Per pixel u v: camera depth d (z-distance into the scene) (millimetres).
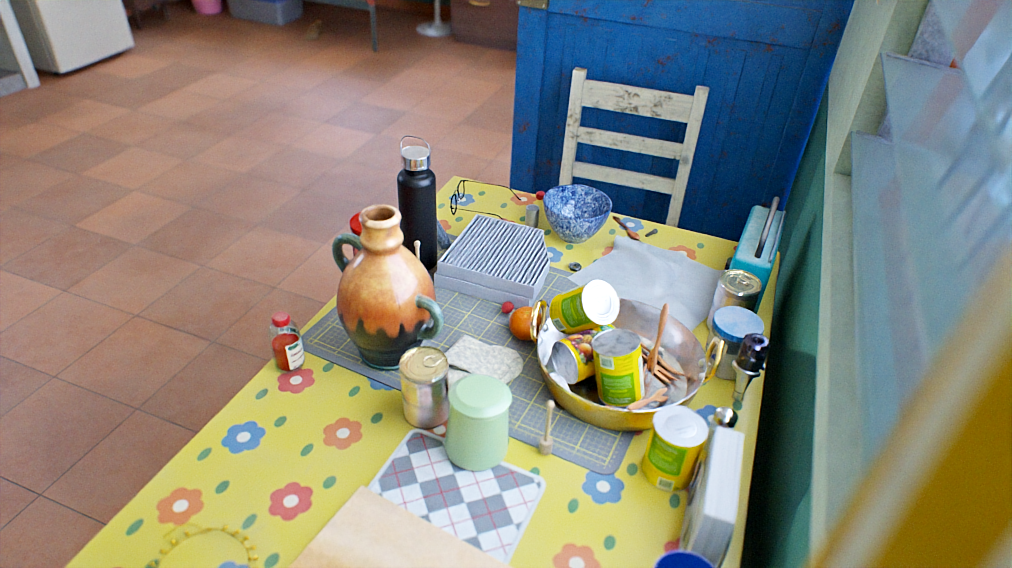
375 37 4574
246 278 2572
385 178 3237
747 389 1165
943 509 235
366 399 1107
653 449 969
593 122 2204
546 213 1459
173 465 988
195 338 2297
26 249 2655
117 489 1817
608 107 1971
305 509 940
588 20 2033
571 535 927
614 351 1056
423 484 977
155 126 3568
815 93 1919
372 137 3582
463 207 1602
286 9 4981
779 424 1093
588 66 2111
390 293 1046
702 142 2125
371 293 1044
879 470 267
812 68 1886
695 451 941
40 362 2175
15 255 2620
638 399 1095
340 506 947
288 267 2639
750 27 1880
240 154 3363
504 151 3522
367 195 3103
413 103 3964
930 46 1086
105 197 2986
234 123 3641
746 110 2025
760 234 1329
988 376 211
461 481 984
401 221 1328
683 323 1293
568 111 2003
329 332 1228
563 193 1531
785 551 805
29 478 1832
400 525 921
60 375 2135
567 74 2143
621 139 2003
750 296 1203
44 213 2863
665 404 1122
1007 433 208
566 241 1497
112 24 4193
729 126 2069
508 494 970
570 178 2106
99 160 3249
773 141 2050
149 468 1874
